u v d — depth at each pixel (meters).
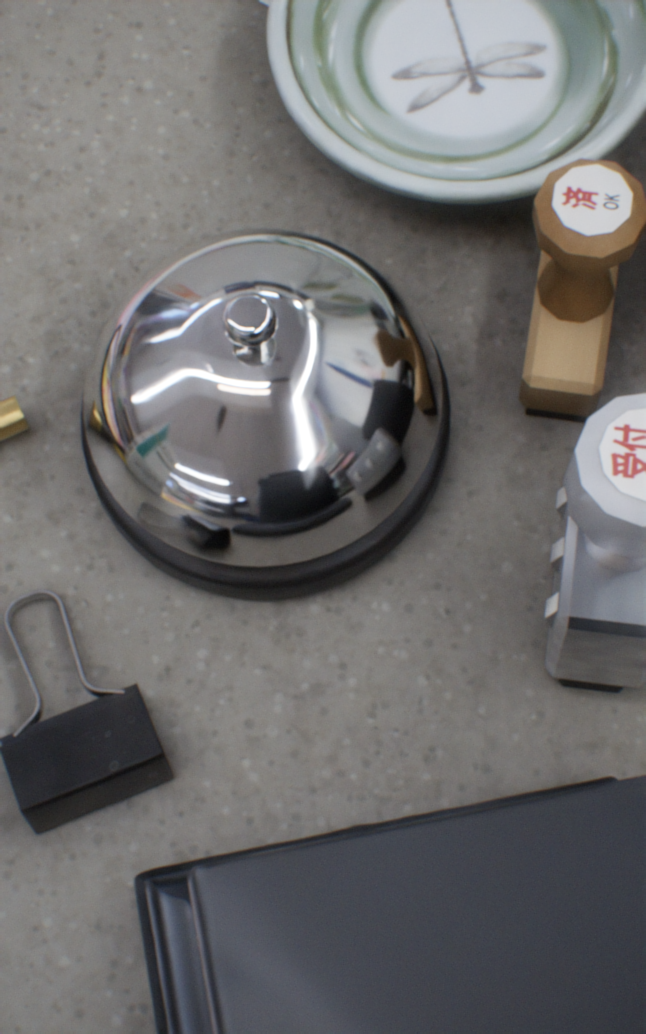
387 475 0.412
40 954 0.409
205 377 0.401
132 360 0.411
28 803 0.404
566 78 0.468
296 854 0.298
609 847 0.298
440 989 0.290
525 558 0.437
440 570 0.436
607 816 0.299
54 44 0.489
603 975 0.291
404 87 0.470
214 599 0.436
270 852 0.298
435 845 0.298
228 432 0.401
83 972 0.408
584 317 0.433
